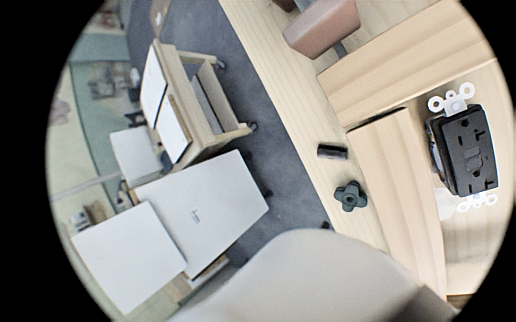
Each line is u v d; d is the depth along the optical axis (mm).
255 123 1176
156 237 606
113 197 1925
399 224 105
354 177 172
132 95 2276
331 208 204
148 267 534
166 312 1836
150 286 507
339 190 176
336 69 96
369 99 92
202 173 921
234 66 1121
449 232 128
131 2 1868
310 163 198
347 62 91
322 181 197
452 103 85
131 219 555
